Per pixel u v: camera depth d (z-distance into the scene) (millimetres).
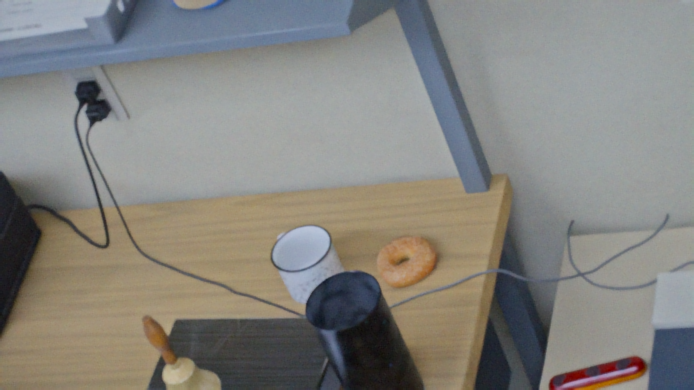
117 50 2220
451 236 2554
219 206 2769
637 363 2429
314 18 2133
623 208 2648
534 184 2651
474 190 2597
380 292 2229
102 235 2810
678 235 2607
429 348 2412
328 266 2509
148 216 2807
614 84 2475
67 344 2652
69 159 2830
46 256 2818
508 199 2607
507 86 2520
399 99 2583
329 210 2679
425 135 2625
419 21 2384
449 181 2640
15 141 2826
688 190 2593
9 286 2738
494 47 2472
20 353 2672
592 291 2583
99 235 2813
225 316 2586
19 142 2826
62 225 2861
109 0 2294
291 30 2133
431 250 2515
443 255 2532
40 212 2942
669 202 2619
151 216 2805
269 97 2636
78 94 2667
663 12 2364
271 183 2771
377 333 2230
